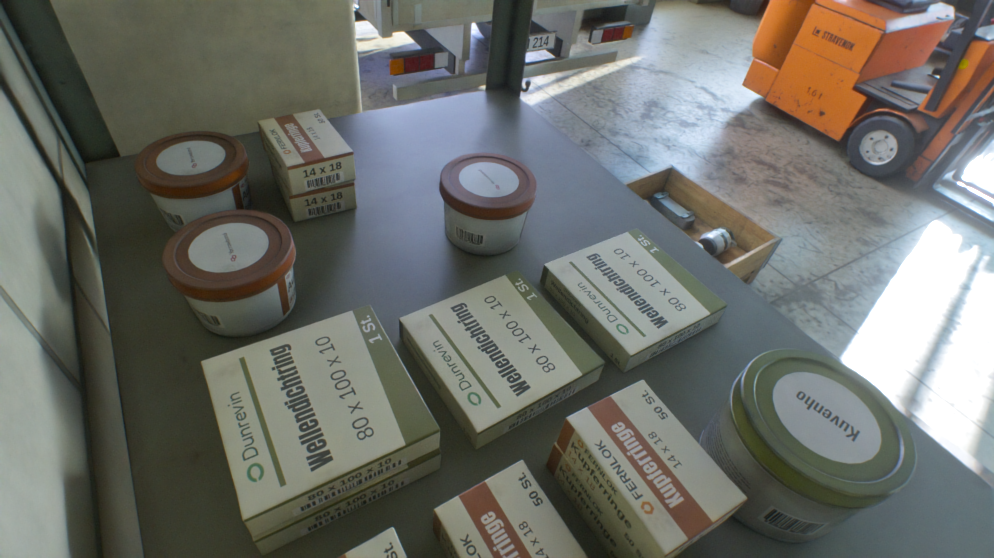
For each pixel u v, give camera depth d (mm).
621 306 422
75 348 382
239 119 675
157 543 293
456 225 464
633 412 310
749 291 481
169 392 357
